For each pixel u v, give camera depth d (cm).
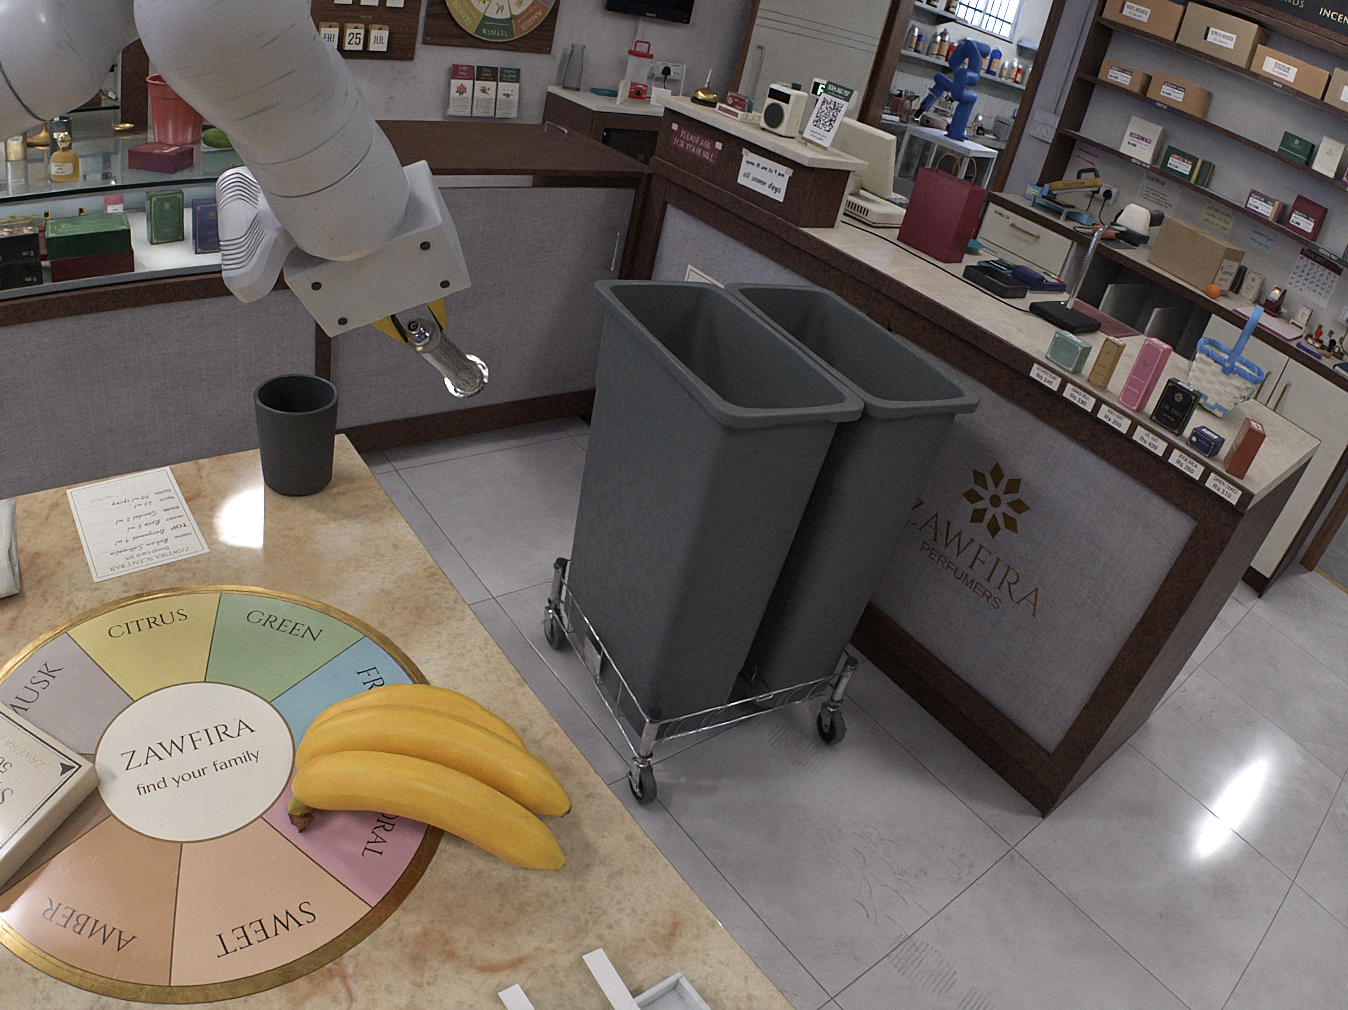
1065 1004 147.6
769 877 162.4
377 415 236.1
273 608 67.7
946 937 157.6
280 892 48.0
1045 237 340.7
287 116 35.9
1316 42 266.4
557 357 266.0
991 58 592.5
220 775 53.6
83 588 63.5
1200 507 147.6
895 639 211.7
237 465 82.1
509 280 239.4
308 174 39.7
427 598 73.3
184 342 186.5
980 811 187.3
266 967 43.8
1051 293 217.2
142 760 52.6
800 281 214.5
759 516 143.0
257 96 33.7
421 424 246.7
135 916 43.5
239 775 54.1
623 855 56.8
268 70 32.4
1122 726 188.5
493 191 220.4
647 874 56.0
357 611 70.0
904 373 167.5
